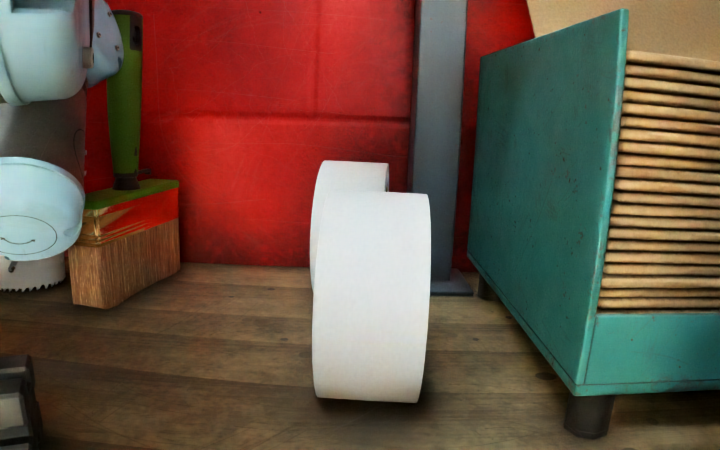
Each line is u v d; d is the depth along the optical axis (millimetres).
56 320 365
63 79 129
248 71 492
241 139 505
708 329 232
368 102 501
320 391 260
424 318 235
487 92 414
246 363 325
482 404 287
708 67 223
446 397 295
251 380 304
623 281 244
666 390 238
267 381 305
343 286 238
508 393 299
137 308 400
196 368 314
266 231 525
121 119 402
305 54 490
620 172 235
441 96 455
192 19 480
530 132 313
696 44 398
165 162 508
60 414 252
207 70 490
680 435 253
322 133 506
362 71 494
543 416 275
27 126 240
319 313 237
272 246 528
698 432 255
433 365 333
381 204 263
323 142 508
